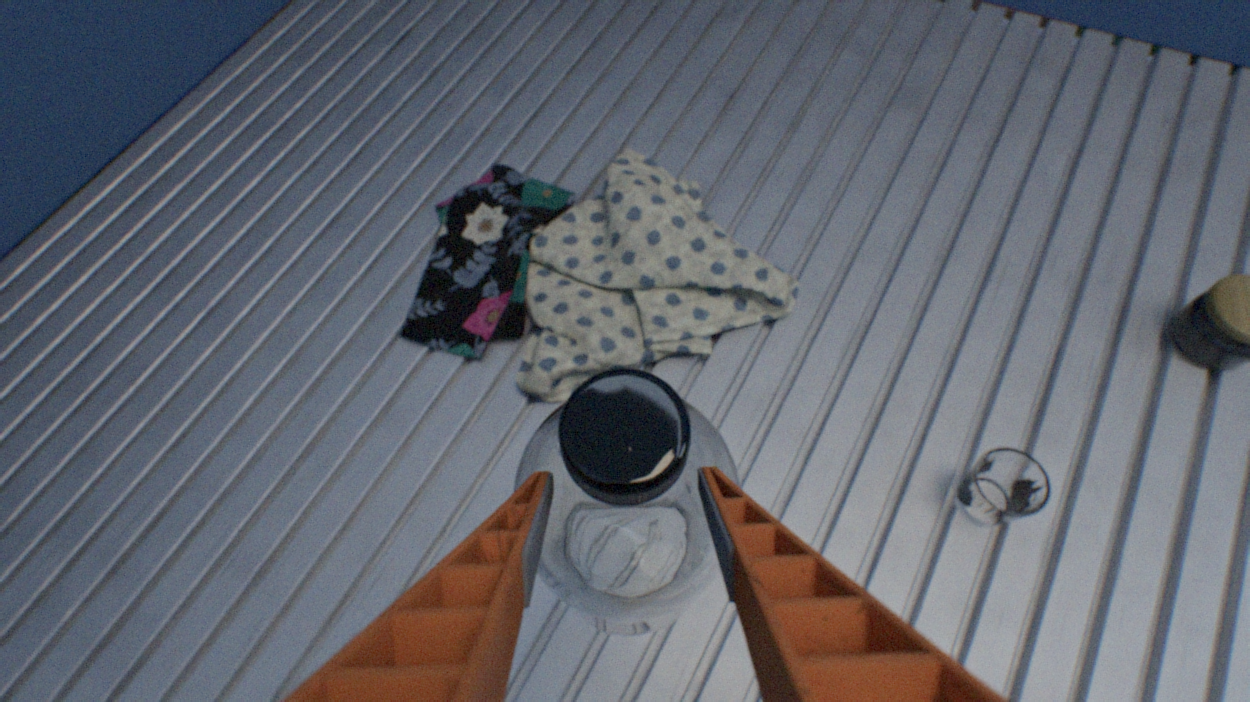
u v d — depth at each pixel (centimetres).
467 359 62.6
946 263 62.3
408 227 69.6
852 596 10.6
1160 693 45.3
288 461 58.5
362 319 64.9
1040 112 69.6
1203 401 55.5
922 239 63.6
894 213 65.3
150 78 78.1
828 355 58.9
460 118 77.1
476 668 8.9
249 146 77.1
